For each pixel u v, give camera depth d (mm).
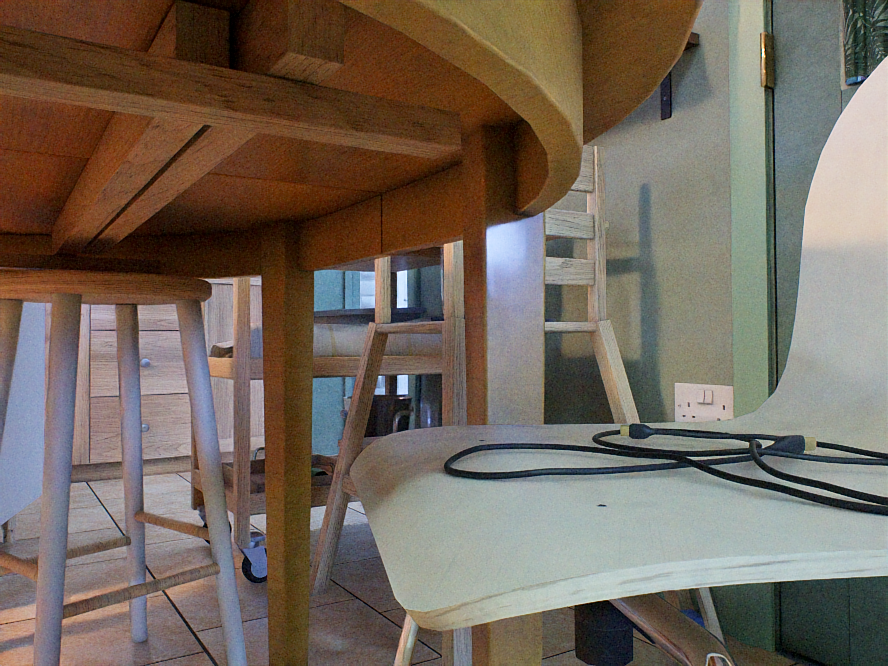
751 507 322
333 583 1585
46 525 906
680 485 374
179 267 1284
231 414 3037
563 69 363
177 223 1165
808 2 1185
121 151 565
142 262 1199
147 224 1174
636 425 529
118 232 913
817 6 1172
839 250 650
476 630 675
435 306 2170
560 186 534
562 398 1687
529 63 311
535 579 236
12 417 1721
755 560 243
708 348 1346
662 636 255
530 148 597
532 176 590
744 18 1267
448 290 1230
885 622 1079
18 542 1927
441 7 252
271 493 1151
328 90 394
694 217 1374
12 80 322
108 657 1218
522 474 388
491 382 644
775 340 1233
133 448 1231
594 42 468
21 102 578
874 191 630
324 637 1295
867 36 1100
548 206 612
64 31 447
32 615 1408
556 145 422
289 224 1138
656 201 1452
